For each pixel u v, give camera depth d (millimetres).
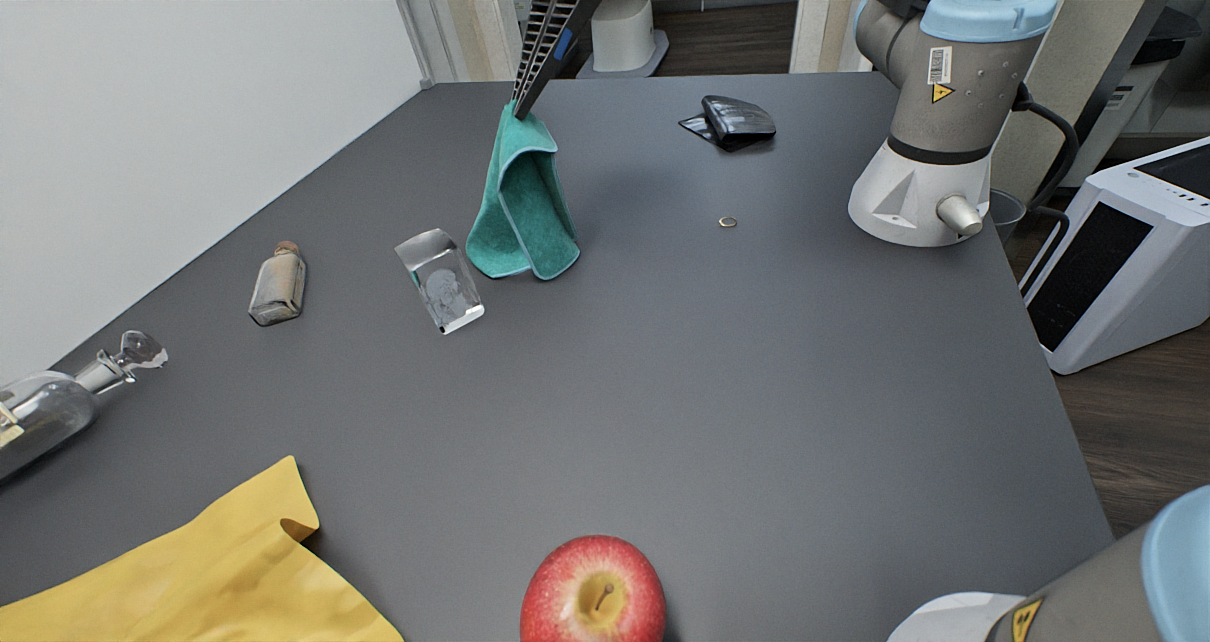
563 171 720
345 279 600
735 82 866
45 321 548
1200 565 117
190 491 412
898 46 467
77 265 567
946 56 408
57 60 530
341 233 680
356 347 511
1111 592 141
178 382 510
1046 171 1330
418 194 730
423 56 1033
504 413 426
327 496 392
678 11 3967
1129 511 994
